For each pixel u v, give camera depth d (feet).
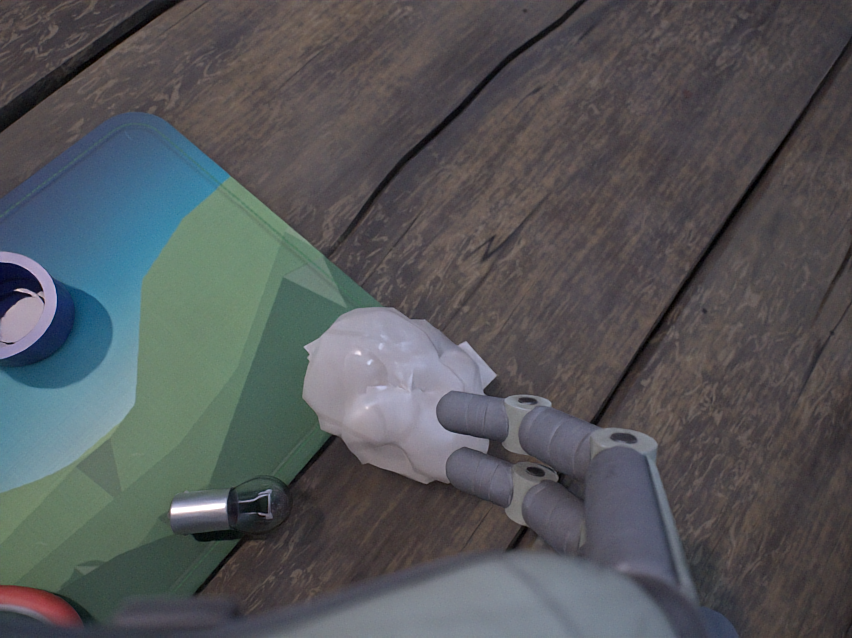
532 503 0.506
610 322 0.912
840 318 0.999
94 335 0.753
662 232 0.976
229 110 0.887
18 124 0.818
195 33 0.910
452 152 0.941
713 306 0.956
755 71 1.120
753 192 1.070
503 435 0.550
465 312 0.871
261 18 0.941
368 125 0.924
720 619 0.444
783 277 0.998
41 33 0.861
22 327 0.729
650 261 0.957
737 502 0.872
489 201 0.931
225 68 0.904
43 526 0.685
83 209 0.794
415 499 0.783
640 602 0.230
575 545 0.456
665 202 0.994
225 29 0.923
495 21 1.030
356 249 0.864
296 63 0.932
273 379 0.781
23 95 0.833
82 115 0.839
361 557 0.751
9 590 0.638
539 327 0.886
